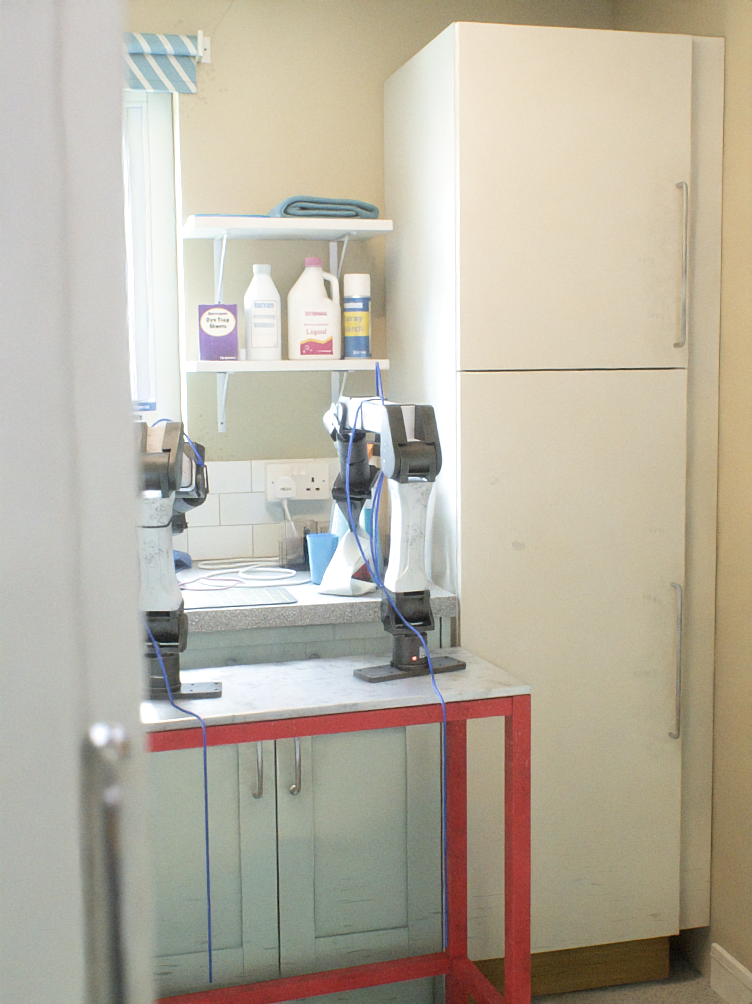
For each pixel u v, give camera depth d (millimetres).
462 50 2453
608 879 2706
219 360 2840
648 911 2737
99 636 703
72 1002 667
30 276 611
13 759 631
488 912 2645
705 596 2721
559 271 2545
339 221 2757
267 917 2513
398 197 2889
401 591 2231
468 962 2467
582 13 3093
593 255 2559
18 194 606
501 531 2569
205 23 2880
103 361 689
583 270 2557
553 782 2652
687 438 2674
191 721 1985
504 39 2471
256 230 2760
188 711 2002
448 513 2612
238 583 2623
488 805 2621
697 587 2714
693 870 2779
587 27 3100
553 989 2756
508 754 2182
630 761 2691
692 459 2681
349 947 2562
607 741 2673
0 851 634
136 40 2794
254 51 2912
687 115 2579
